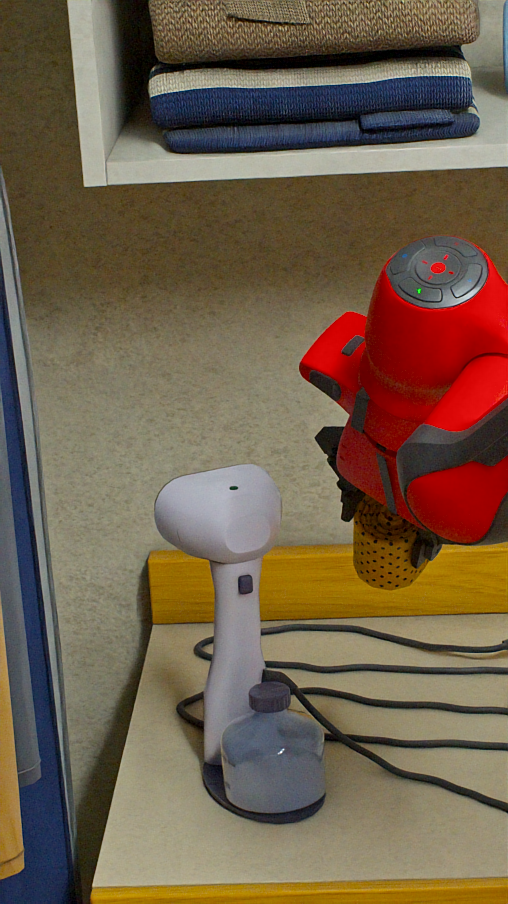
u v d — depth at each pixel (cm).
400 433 176.9
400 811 201.3
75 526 240.0
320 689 222.7
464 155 192.8
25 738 200.7
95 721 247.5
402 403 174.2
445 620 236.9
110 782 249.9
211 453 236.5
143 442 236.5
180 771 210.4
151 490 238.2
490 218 226.7
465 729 214.6
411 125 193.2
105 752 248.7
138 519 239.4
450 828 198.1
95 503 239.0
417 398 173.4
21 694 199.3
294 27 191.4
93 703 246.8
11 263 204.7
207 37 192.8
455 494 162.6
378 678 225.5
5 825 193.4
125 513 239.2
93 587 242.2
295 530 238.9
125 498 238.7
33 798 212.7
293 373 233.1
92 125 193.4
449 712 218.0
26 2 222.0
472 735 213.4
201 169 194.4
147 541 240.2
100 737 248.1
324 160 193.6
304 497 237.6
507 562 235.5
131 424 235.9
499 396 164.9
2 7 222.3
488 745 210.4
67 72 224.1
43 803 213.2
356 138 193.9
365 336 172.9
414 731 214.9
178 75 196.5
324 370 179.7
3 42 223.4
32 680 209.0
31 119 225.8
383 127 193.1
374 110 196.1
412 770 208.0
